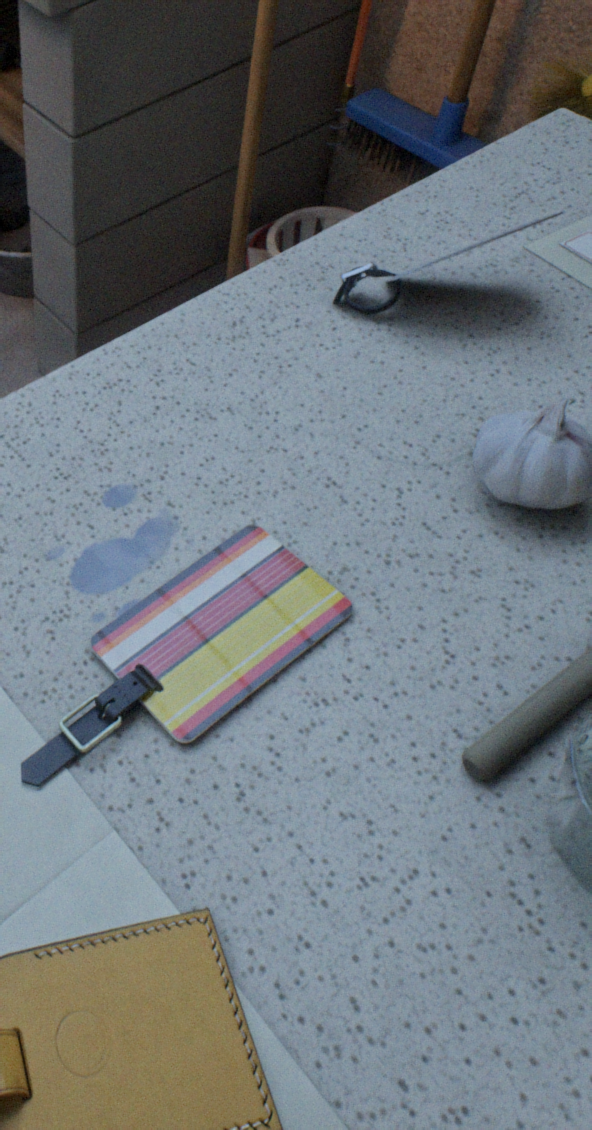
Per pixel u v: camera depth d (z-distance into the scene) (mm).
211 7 1457
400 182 1710
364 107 1598
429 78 1585
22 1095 382
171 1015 400
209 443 586
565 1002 405
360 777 459
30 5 1404
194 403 607
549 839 441
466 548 531
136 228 1633
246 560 529
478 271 664
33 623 517
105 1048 394
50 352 1815
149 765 467
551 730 470
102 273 1651
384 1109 387
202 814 452
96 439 593
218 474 571
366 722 475
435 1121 384
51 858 443
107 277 1663
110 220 1590
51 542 548
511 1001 406
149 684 484
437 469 565
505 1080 391
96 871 439
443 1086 390
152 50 1442
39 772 464
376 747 467
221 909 428
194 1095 385
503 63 1480
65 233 1584
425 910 425
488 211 702
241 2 1483
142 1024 398
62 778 464
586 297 643
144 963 411
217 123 1597
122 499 563
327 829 446
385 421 589
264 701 483
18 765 469
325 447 579
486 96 1521
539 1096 388
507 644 497
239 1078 388
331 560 531
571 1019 402
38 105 1495
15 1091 380
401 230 696
